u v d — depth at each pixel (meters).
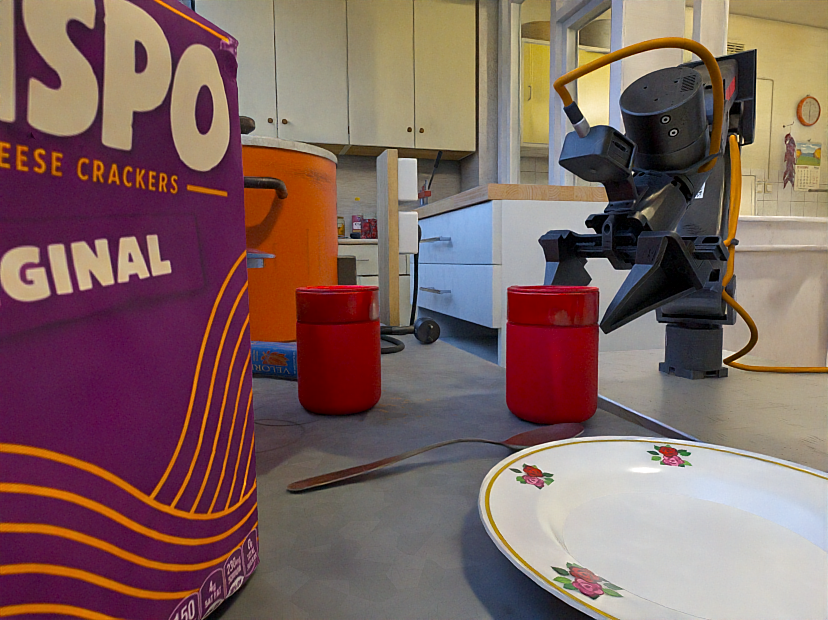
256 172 0.585
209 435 0.177
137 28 0.144
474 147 3.145
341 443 0.363
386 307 1.009
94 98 0.135
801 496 0.238
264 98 2.775
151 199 0.158
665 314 0.626
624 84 1.918
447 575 0.210
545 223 1.287
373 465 0.304
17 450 0.117
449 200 1.498
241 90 2.738
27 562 0.117
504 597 0.196
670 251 0.389
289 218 0.610
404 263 2.824
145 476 0.149
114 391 0.142
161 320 0.160
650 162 0.447
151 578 0.150
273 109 2.792
